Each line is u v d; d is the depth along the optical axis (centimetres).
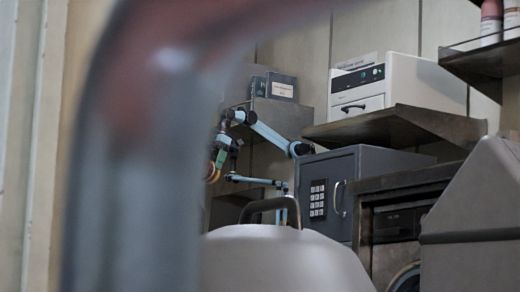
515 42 421.5
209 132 22.0
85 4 127.8
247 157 610.7
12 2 124.7
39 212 121.3
